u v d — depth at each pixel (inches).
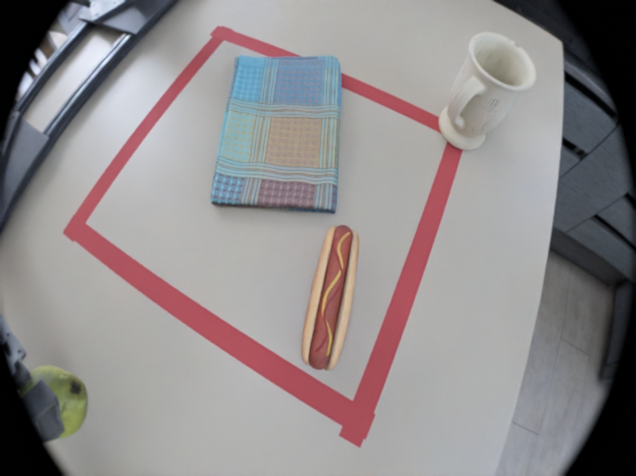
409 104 16.79
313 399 11.91
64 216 14.36
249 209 14.57
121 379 11.96
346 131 16.12
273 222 14.36
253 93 16.24
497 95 12.00
